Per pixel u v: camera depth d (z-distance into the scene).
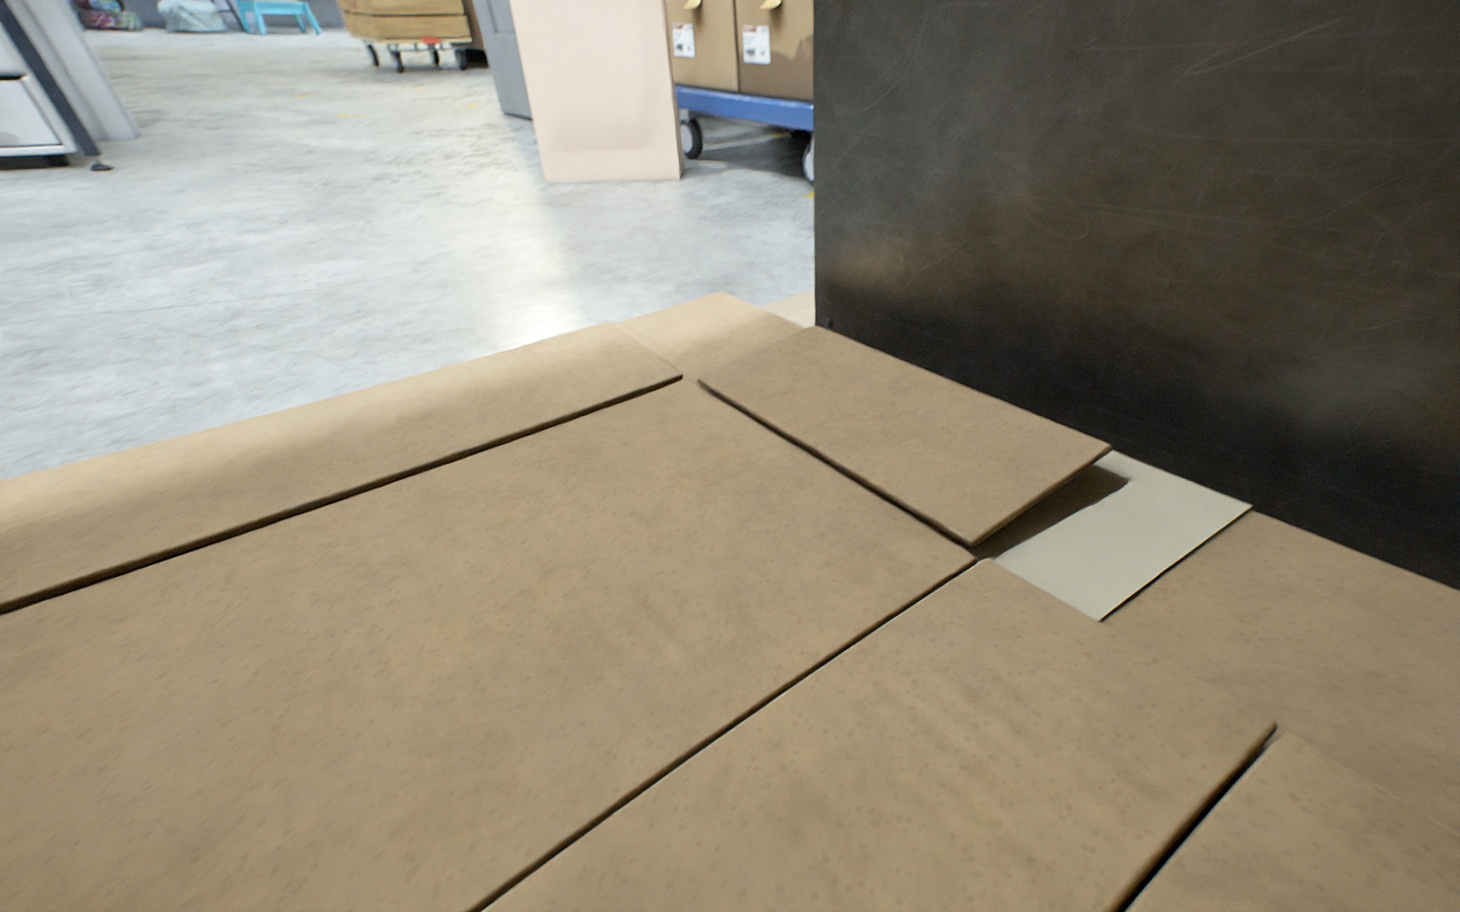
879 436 0.251
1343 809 0.139
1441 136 0.195
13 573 0.215
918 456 0.239
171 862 0.146
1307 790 0.142
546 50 1.677
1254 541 0.210
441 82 3.634
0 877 0.148
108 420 0.833
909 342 0.348
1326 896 0.128
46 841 0.152
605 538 0.216
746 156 1.979
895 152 0.315
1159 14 0.227
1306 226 0.218
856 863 0.132
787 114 1.572
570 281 1.182
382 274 1.236
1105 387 0.279
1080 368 0.284
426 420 0.275
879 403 0.269
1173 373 0.258
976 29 0.270
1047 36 0.252
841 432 0.255
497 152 2.136
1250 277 0.232
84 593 0.210
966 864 0.131
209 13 6.071
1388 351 0.215
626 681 0.171
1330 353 0.224
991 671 0.165
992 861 0.131
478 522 0.226
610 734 0.159
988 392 0.322
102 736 0.171
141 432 0.808
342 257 1.318
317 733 0.166
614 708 0.165
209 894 0.140
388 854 0.142
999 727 0.153
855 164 0.335
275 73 3.870
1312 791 0.142
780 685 0.167
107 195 1.694
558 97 1.711
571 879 0.133
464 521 0.227
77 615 0.203
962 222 0.301
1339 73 0.204
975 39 0.271
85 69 2.172
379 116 2.720
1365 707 0.166
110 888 0.143
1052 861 0.131
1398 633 0.182
